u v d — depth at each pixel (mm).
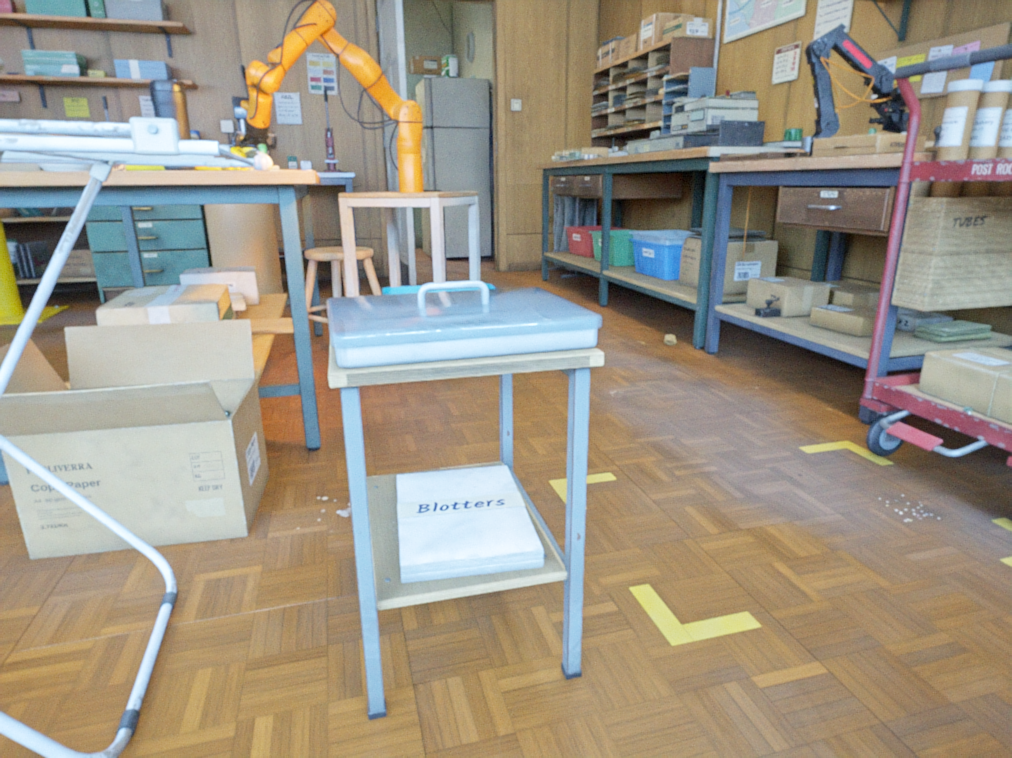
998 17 2100
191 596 1165
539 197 5296
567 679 961
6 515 1458
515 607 1127
